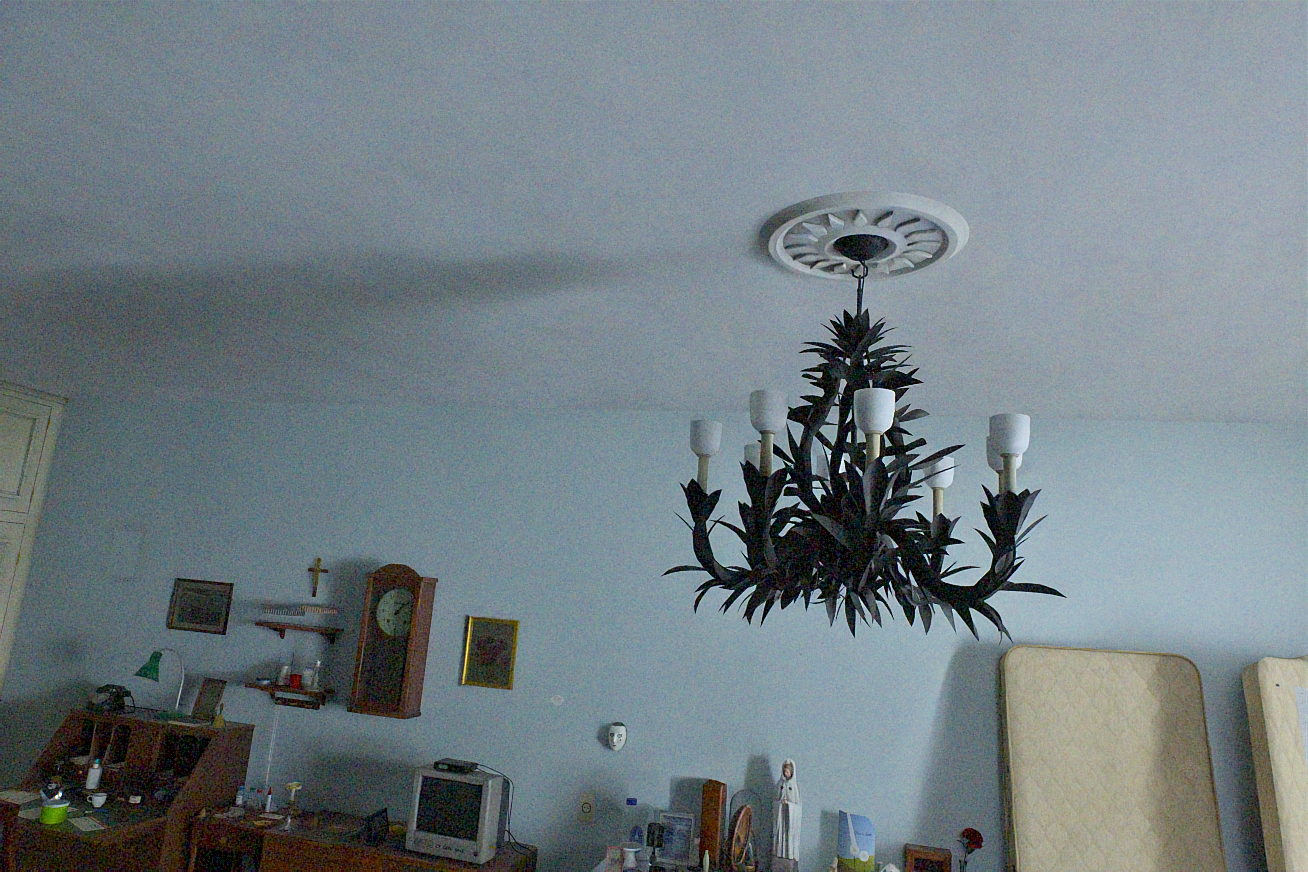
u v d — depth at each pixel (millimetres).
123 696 4273
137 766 4081
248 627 4339
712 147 1663
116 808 3717
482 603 4046
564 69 1451
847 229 1935
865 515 1538
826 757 3516
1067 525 3477
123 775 4087
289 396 4412
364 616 4026
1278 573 3250
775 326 2696
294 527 4400
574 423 4130
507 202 1974
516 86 1512
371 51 1442
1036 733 3135
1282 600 3227
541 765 3806
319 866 3504
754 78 1434
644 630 3823
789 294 2411
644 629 3824
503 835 3599
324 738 4100
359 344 3301
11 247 2528
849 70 1391
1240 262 1971
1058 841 2975
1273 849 2638
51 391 4813
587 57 1413
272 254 2421
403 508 4264
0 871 3842
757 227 2000
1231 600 3270
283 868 3542
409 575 4023
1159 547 3374
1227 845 3102
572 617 3920
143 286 2799
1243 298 2175
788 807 3368
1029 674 3218
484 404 4222
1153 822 2942
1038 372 2954
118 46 1481
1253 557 3283
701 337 2870
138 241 2400
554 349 3155
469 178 1871
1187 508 3379
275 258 2450
